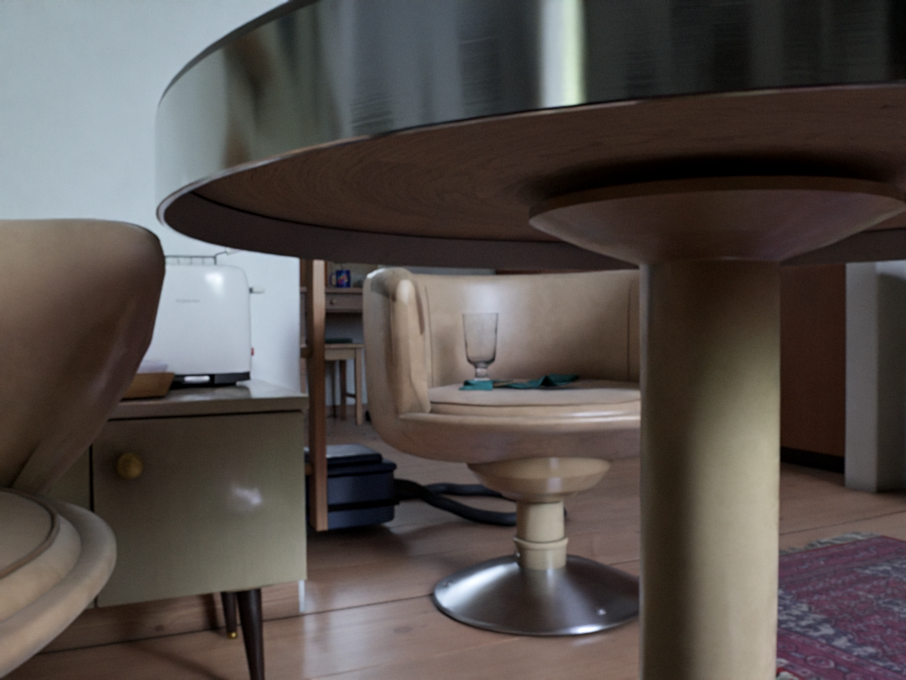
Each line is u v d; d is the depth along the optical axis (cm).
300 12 27.5
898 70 19.8
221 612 143.9
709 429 52.2
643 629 56.7
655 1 21.3
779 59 20.4
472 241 89.8
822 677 118.1
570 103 22.3
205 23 142.3
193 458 105.6
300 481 111.8
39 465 67.2
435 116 24.3
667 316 53.7
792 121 37.1
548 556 155.0
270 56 28.7
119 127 136.5
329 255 77.3
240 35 30.3
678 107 34.7
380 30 25.3
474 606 147.5
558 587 148.5
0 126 128.6
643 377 56.4
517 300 182.8
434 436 137.9
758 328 52.3
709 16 20.9
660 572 54.6
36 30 130.5
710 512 52.3
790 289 295.0
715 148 43.1
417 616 149.3
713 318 52.0
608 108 34.9
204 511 106.3
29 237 69.5
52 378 67.0
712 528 52.3
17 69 129.5
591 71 22.0
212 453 106.7
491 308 181.5
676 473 53.4
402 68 24.9
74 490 99.5
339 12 26.3
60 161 132.7
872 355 248.9
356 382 431.7
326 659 129.9
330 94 26.7
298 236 73.4
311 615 150.0
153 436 103.4
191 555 105.7
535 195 59.2
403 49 24.8
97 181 135.2
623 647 133.7
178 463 104.8
